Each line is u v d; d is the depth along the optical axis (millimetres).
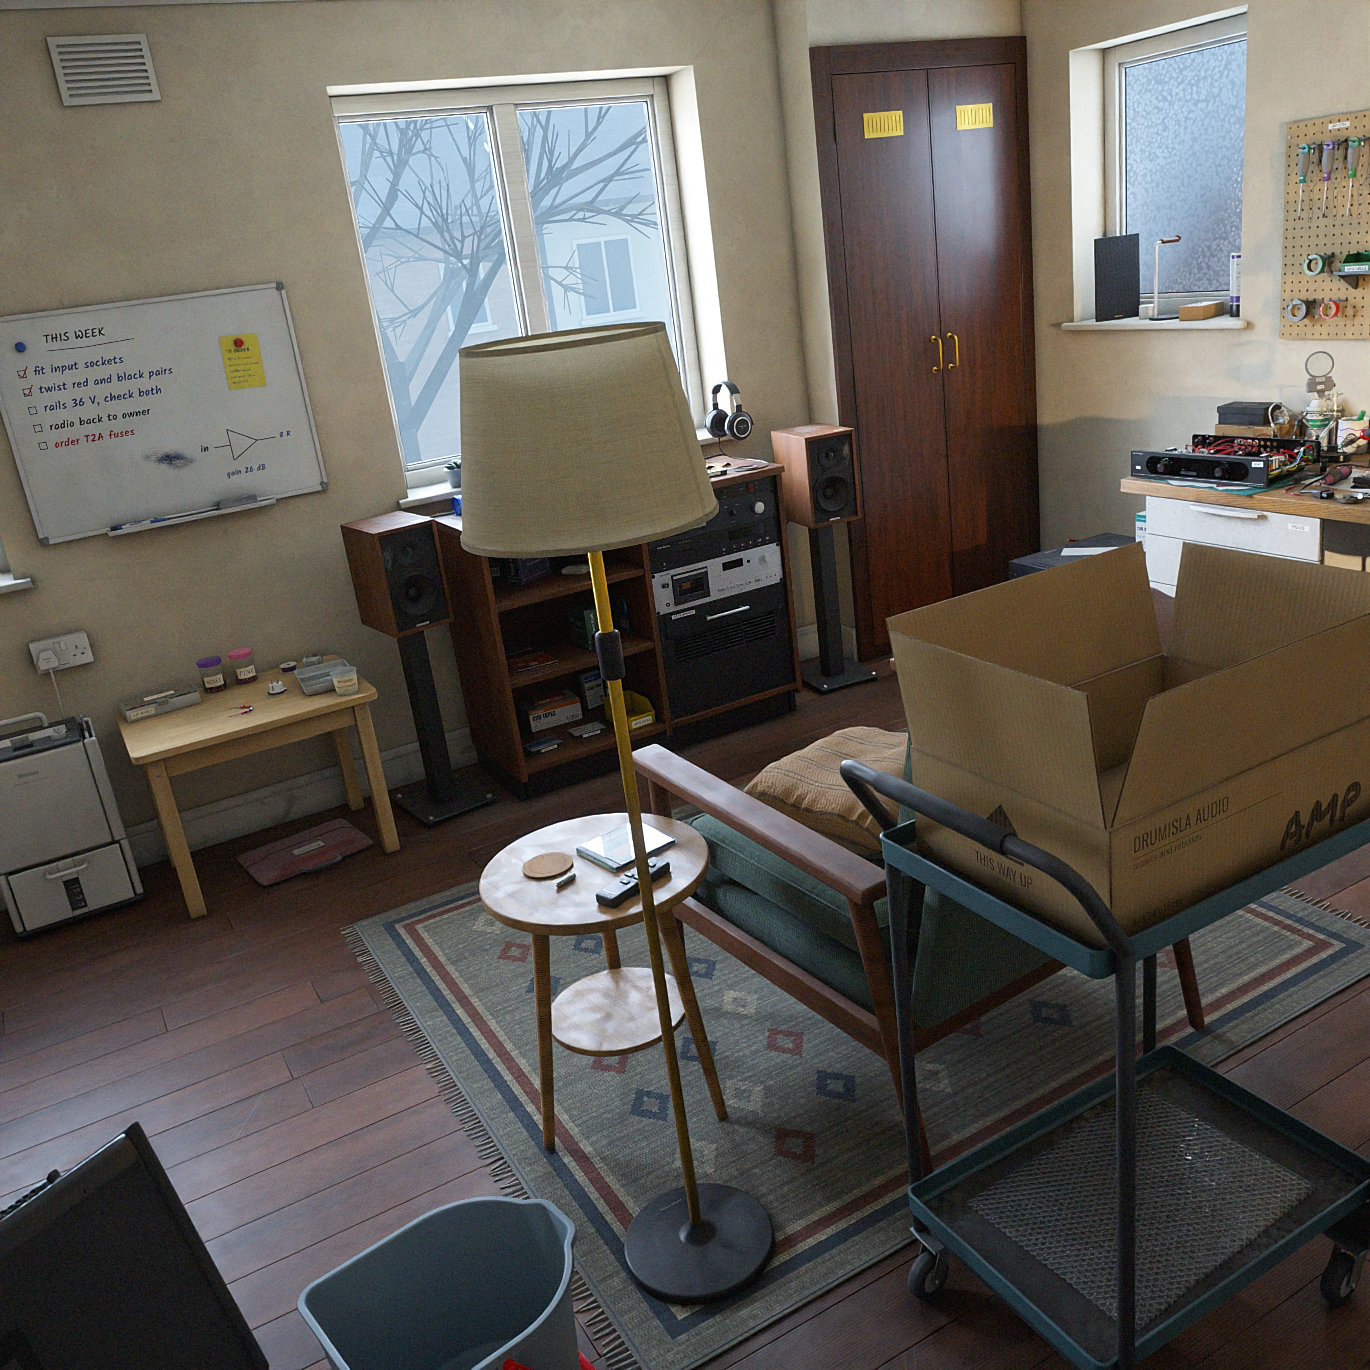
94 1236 1485
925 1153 2031
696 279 4314
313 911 3311
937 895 1877
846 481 4194
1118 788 1725
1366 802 1538
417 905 3259
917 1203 1799
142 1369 1488
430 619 3601
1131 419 4389
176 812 3261
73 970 3167
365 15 3474
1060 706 1291
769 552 4014
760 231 4242
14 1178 2414
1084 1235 1741
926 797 1420
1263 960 2575
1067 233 4416
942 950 1932
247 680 3637
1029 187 4502
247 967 3074
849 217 4160
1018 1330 1809
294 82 3426
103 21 3174
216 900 3443
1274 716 1370
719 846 2459
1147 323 4180
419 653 3685
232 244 3446
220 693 3582
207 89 3326
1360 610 1522
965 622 1620
